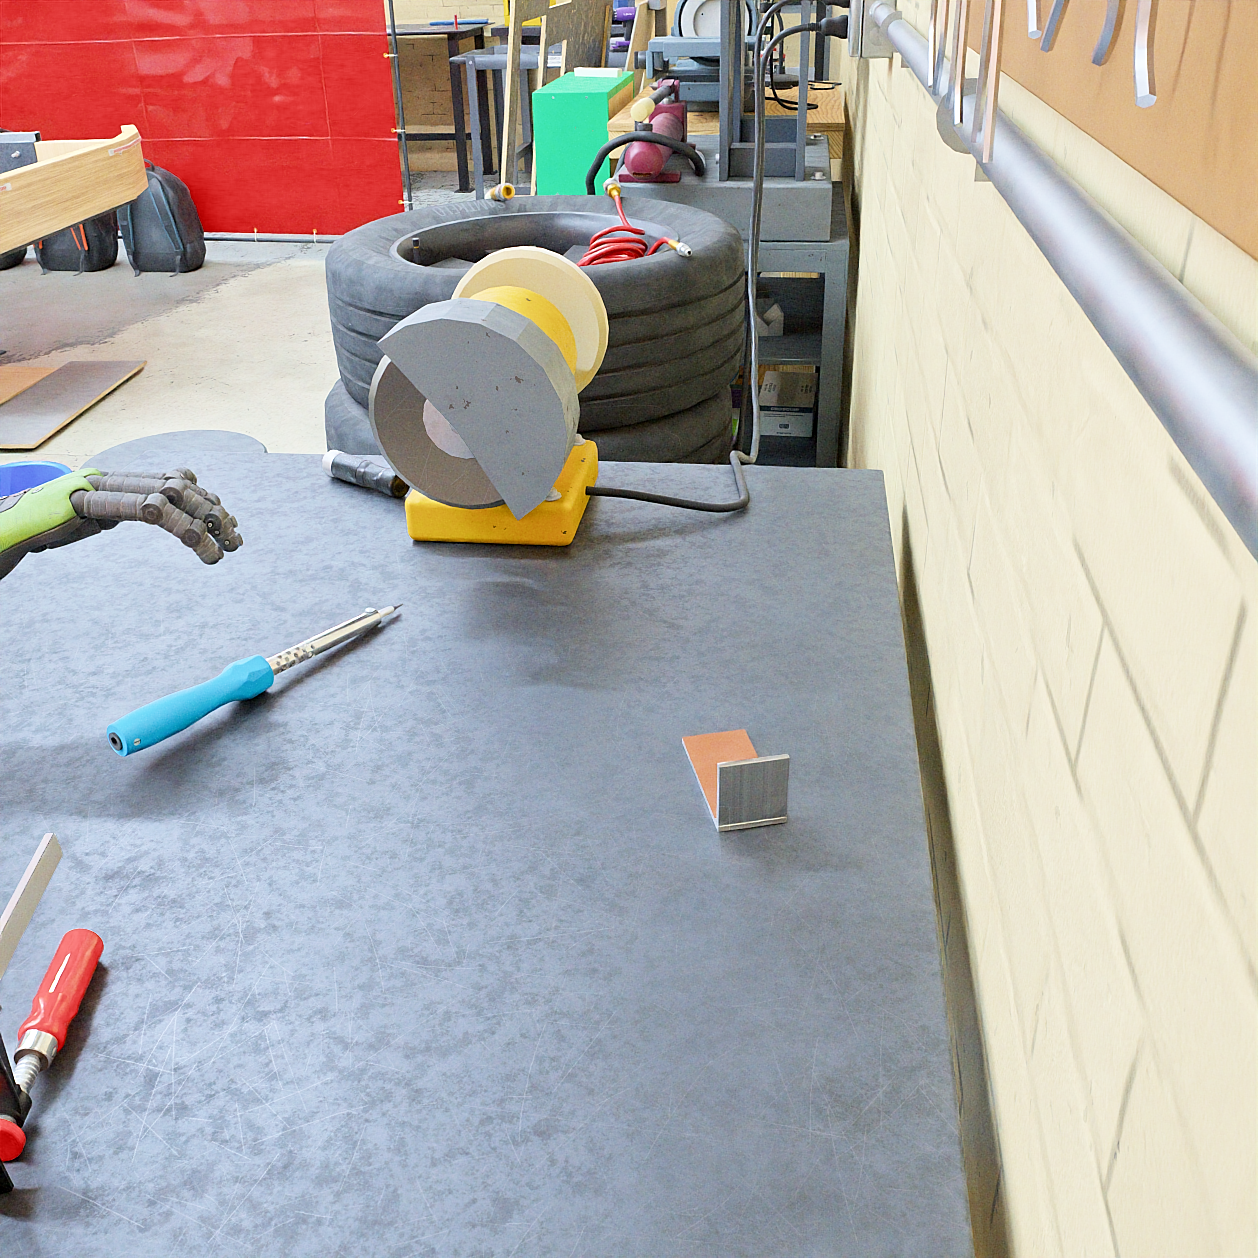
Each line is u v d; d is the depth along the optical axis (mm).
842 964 606
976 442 711
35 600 962
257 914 646
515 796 730
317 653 866
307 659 861
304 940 628
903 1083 542
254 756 771
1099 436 424
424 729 794
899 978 597
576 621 913
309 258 5717
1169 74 299
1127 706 375
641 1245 477
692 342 1716
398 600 948
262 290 5214
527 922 637
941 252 926
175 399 3992
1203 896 299
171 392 4056
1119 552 392
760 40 1556
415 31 6673
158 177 5344
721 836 694
